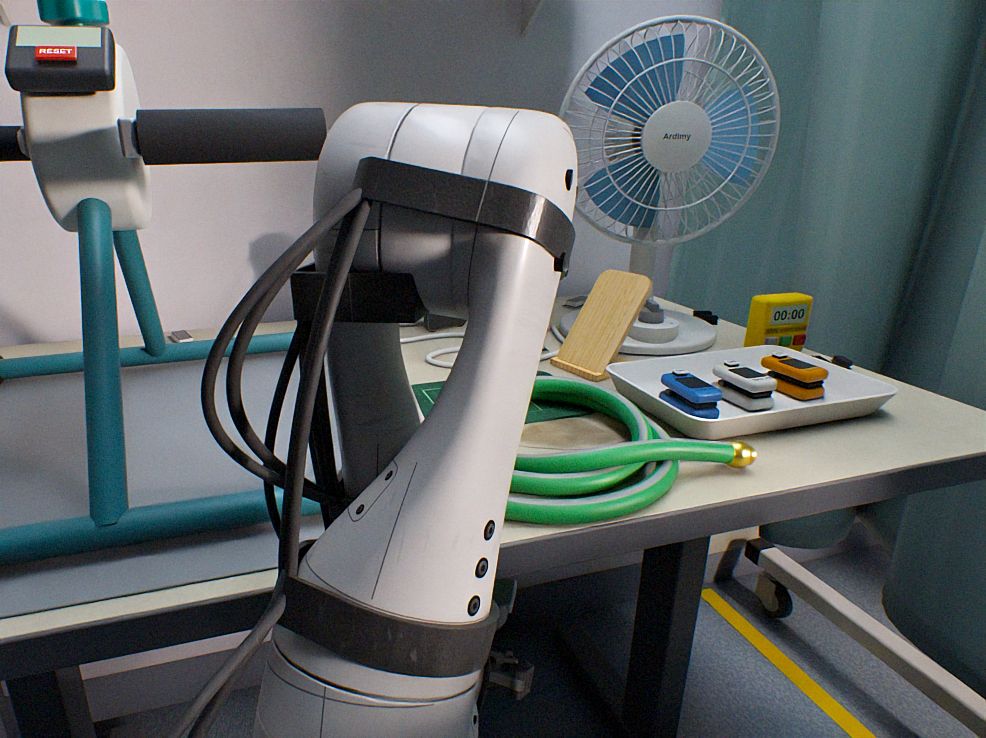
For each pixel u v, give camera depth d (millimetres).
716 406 651
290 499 246
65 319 945
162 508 438
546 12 985
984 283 705
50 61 431
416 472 245
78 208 492
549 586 1371
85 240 481
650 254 854
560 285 1146
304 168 965
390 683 233
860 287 903
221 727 1162
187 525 437
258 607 405
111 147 472
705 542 906
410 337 888
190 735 225
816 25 1040
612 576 1412
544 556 455
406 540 237
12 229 889
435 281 257
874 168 846
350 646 234
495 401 241
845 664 1266
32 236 898
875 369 962
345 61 932
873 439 581
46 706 710
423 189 239
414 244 250
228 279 989
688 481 517
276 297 1017
